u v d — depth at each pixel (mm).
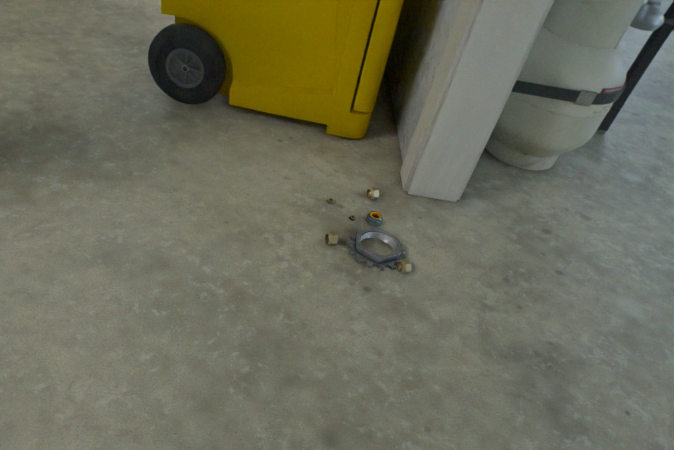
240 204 1233
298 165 1392
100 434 786
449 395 939
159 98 1518
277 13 1362
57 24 1745
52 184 1172
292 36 1393
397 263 1151
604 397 995
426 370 971
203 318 972
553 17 1367
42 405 804
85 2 1909
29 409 796
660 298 1234
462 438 881
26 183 1160
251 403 862
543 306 1149
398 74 1727
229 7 1368
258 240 1153
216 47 1410
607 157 1708
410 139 1447
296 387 898
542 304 1153
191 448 792
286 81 1470
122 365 875
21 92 1417
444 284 1149
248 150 1404
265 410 857
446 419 903
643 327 1152
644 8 1363
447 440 874
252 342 951
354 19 1316
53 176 1192
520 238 1316
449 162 1312
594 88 1358
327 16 1352
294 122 1550
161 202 1191
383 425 874
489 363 1008
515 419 926
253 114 1544
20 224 1068
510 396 960
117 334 917
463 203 1388
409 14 1716
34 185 1160
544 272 1234
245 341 950
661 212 1514
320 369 933
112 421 803
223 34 1412
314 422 856
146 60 1670
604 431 939
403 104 1592
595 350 1079
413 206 1342
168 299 991
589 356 1064
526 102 1419
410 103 1513
